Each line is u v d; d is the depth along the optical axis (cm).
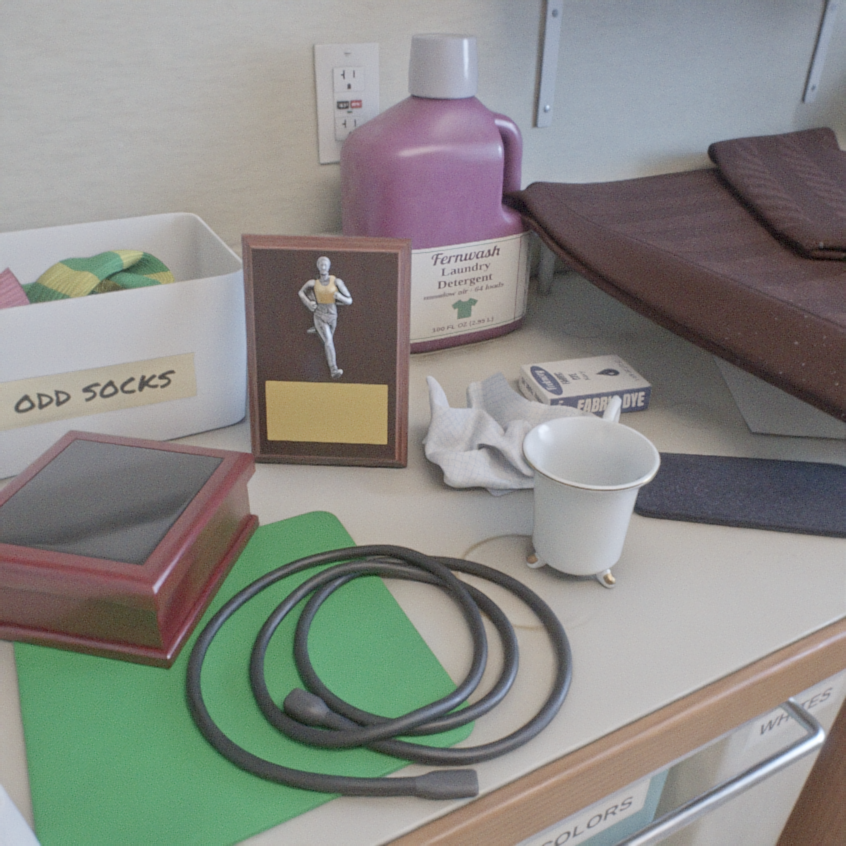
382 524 56.8
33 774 38.8
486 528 56.6
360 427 61.0
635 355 81.6
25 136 69.7
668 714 42.8
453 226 75.4
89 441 53.4
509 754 40.6
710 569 53.1
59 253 71.3
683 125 104.1
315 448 61.8
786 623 48.8
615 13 91.7
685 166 107.6
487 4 84.0
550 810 40.3
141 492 48.4
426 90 72.1
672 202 86.9
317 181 84.1
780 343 57.7
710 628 48.4
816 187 87.0
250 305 58.8
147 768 39.2
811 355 55.8
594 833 62.0
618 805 61.6
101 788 38.2
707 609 49.8
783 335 57.9
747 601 50.5
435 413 60.7
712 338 61.4
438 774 38.3
